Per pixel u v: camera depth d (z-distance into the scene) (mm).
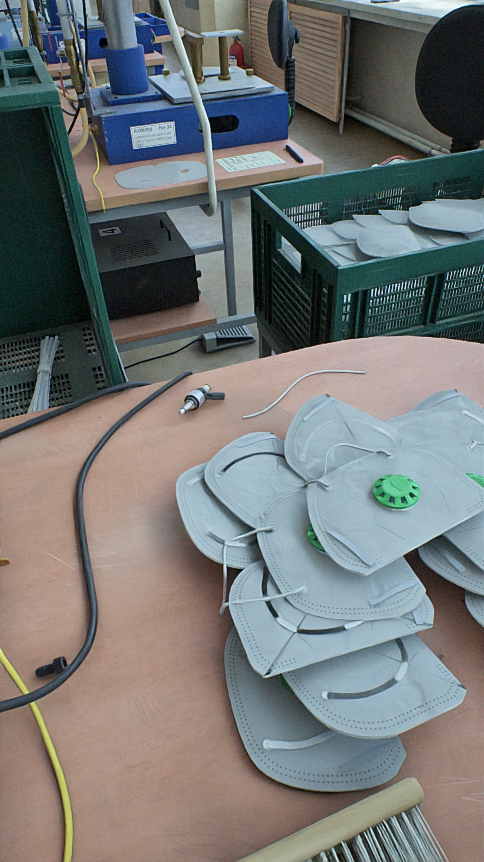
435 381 728
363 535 475
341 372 751
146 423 692
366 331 991
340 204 1248
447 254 933
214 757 413
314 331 1035
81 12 8682
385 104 4004
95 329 908
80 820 387
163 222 1666
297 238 1003
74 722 435
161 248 1608
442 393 671
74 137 1655
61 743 424
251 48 5184
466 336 1080
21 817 390
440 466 531
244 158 1437
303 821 381
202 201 1389
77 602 513
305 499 539
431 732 419
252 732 416
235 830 379
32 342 977
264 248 1181
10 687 458
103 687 454
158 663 467
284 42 2688
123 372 863
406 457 543
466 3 3205
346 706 397
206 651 473
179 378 739
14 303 915
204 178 1341
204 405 713
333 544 475
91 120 1584
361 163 3634
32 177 812
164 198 1318
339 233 1175
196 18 7401
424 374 740
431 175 1276
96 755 417
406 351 780
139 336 1561
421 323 1021
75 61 1312
